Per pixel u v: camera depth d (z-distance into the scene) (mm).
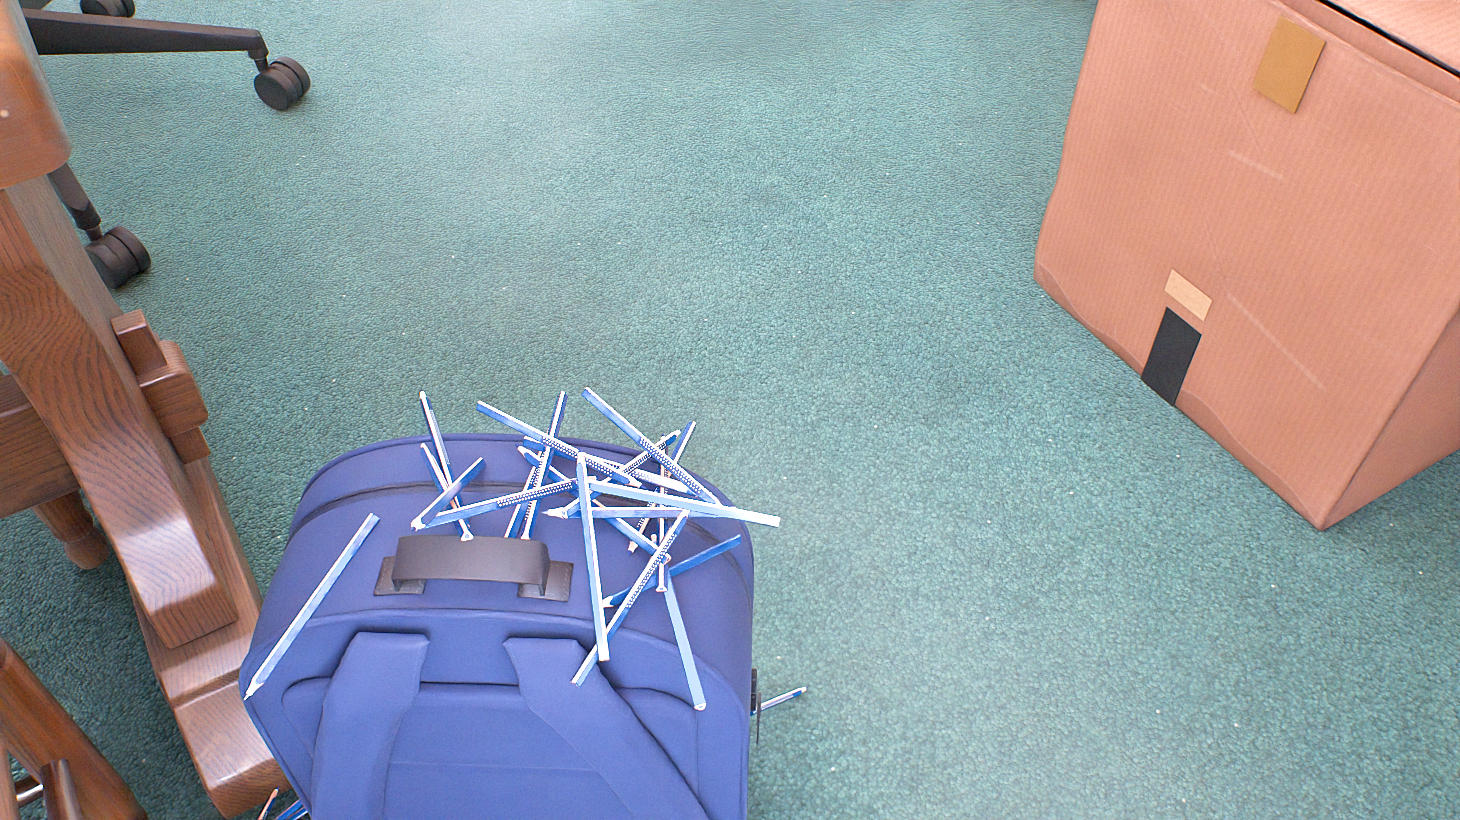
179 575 946
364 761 706
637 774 704
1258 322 1168
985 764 1038
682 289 1457
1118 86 1214
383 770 728
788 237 1525
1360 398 1097
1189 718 1068
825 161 1636
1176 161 1183
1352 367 1091
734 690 693
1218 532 1209
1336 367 1107
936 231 1534
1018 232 1533
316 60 1807
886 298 1447
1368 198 1012
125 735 1055
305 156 1641
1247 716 1070
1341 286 1067
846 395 1337
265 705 728
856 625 1133
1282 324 1142
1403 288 1015
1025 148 1657
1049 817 1006
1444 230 963
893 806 1012
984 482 1252
